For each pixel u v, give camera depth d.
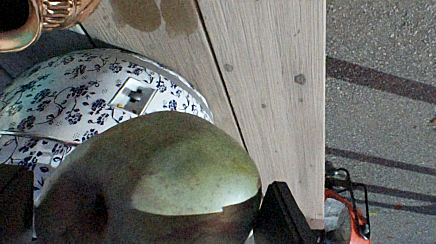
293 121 0.459
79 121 0.261
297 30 0.337
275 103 0.429
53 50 0.359
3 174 0.076
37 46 0.355
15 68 0.381
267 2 0.312
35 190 0.223
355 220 1.694
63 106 0.264
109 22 0.330
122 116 0.285
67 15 0.221
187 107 0.354
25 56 0.366
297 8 0.317
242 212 0.100
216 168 0.093
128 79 0.312
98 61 0.311
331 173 1.941
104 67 0.308
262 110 0.440
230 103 0.439
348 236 1.752
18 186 0.076
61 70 0.293
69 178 0.086
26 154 0.229
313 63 0.373
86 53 0.322
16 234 0.080
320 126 0.468
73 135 0.251
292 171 0.573
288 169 0.568
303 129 0.474
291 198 0.115
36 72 0.293
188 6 0.315
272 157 0.536
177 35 0.343
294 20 0.328
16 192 0.075
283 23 0.331
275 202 0.114
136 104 0.309
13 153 0.227
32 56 0.366
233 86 0.404
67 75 0.289
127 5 0.314
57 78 0.284
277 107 0.435
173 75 0.368
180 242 0.084
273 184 0.122
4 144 0.228
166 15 0.323
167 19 0.327
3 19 0.240
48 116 0.253
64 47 0.356
